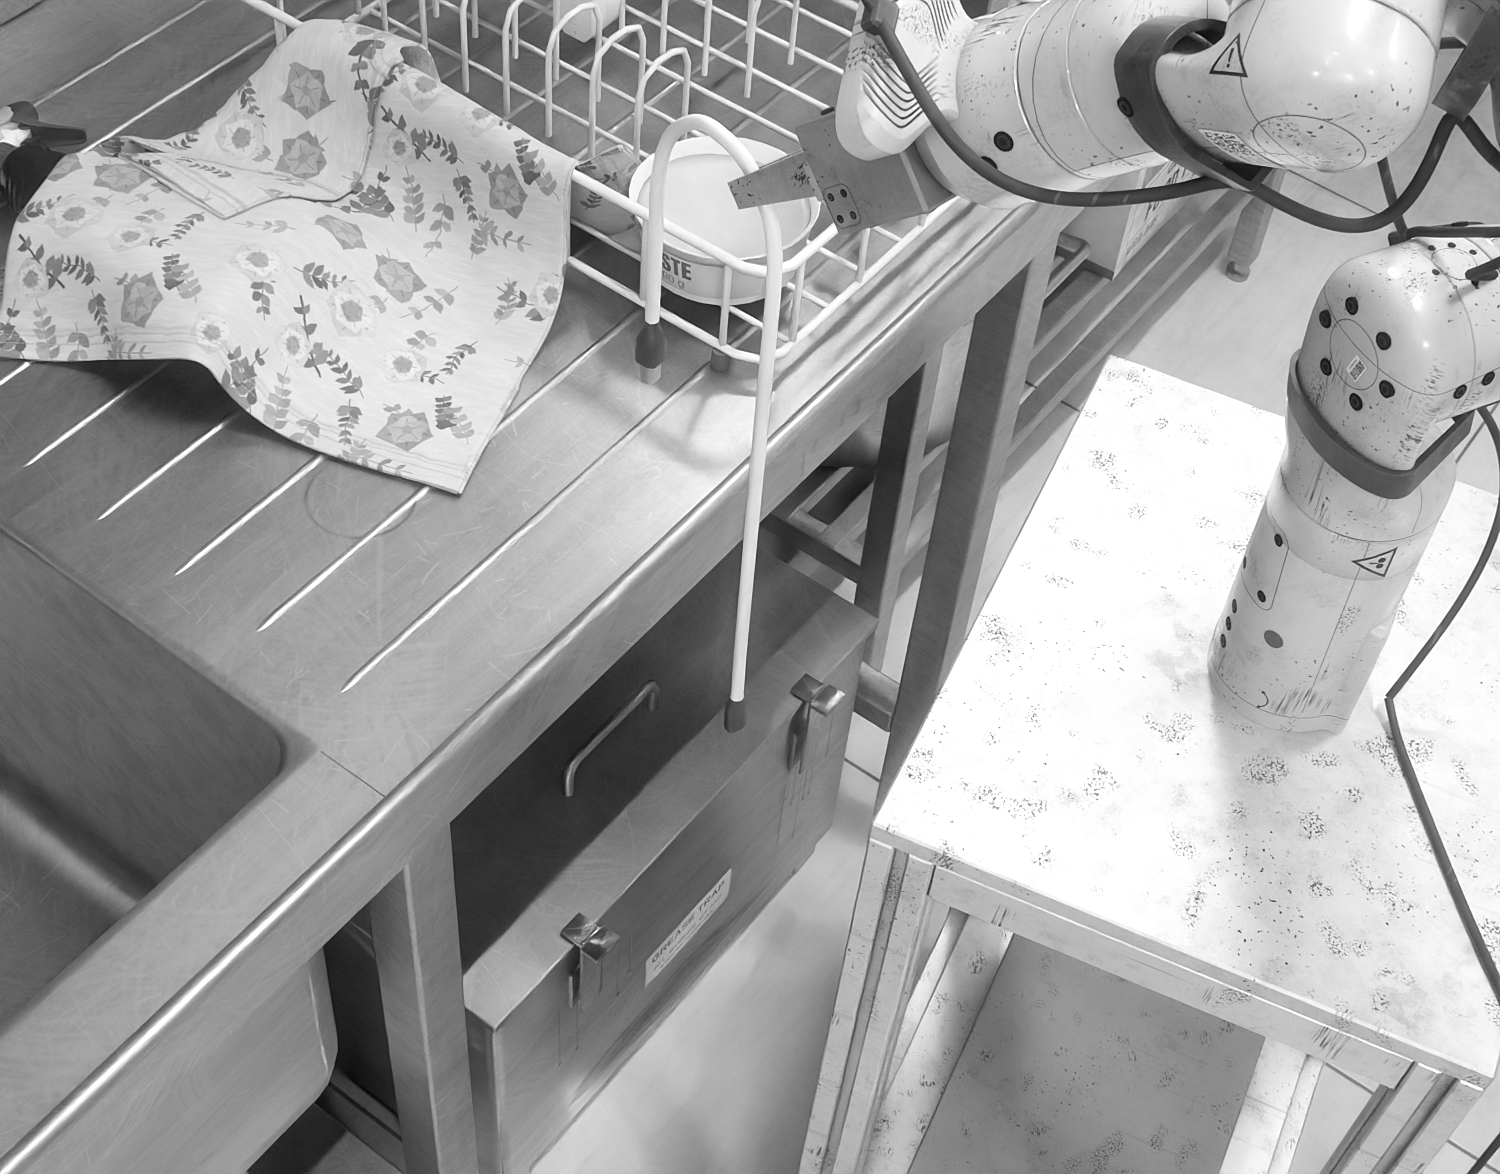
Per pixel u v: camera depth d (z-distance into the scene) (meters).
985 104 0.779
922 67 0.780
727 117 1.424
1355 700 1.218
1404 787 1.223
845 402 1.274
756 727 1.754
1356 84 0.652
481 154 1.263
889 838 1.185
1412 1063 1.132
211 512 1.169
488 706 1.092
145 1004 0.975
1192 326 2.658
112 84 1.403
